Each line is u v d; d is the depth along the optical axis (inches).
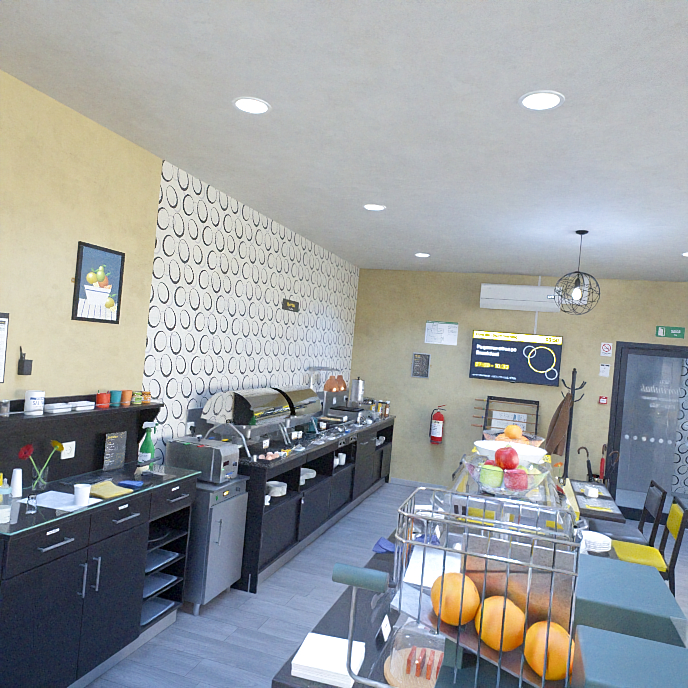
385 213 176.96
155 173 139.29
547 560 34.10
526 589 34.41
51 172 110.10
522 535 31.09
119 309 130.11
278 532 165.52
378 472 274.78
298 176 145.80
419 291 292.87
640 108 91.62
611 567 39.16
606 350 264.39
